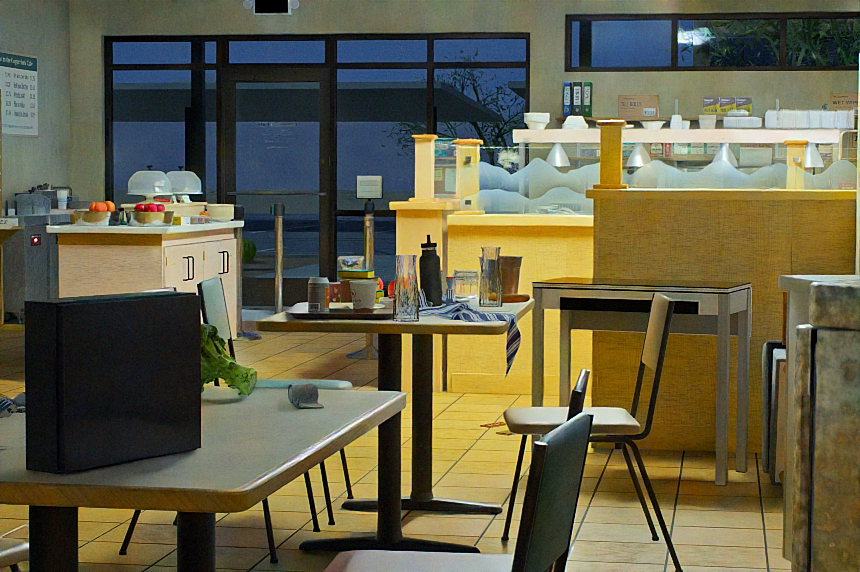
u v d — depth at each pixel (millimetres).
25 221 13698
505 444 7933
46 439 2629
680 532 5985
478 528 6035
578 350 9689
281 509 6361
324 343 12674
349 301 5935
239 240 12926
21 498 2545
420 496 6309
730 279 7703
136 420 2731
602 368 7819
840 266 7622
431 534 5930
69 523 2772
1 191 13587
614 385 7815
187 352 2816
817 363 3705
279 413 3306
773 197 7611
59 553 2764
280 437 3003
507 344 5489
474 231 9744
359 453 7655
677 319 7328
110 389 2683
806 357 3725
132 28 16042
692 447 7767
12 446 2889
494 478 7037
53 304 2606
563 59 15416
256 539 5834
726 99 15018
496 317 5477
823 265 7634
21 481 2560
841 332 3659
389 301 6117
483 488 6811
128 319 2708
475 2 15513
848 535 3665
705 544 5790
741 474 7159
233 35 15968
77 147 16197
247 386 3544
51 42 15718
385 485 5592
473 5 15517
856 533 3650
